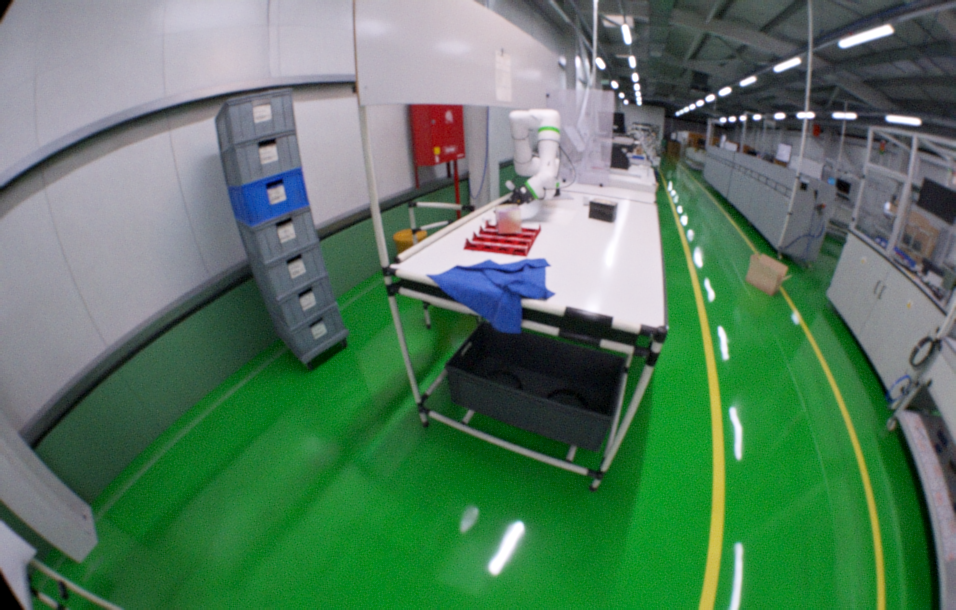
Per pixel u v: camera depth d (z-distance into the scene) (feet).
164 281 4.448
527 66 5.775
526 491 4.219
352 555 3.180
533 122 5.160
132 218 3.428
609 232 4.731
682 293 9.017
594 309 2.899
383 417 5.480
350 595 2.643
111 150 2.506
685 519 3.409
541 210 5.761
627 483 4.151
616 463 4.499
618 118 12.750
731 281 9.642
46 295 1.585
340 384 6.175
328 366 6.646
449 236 4.671
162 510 2.703
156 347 4.158
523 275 3.344
